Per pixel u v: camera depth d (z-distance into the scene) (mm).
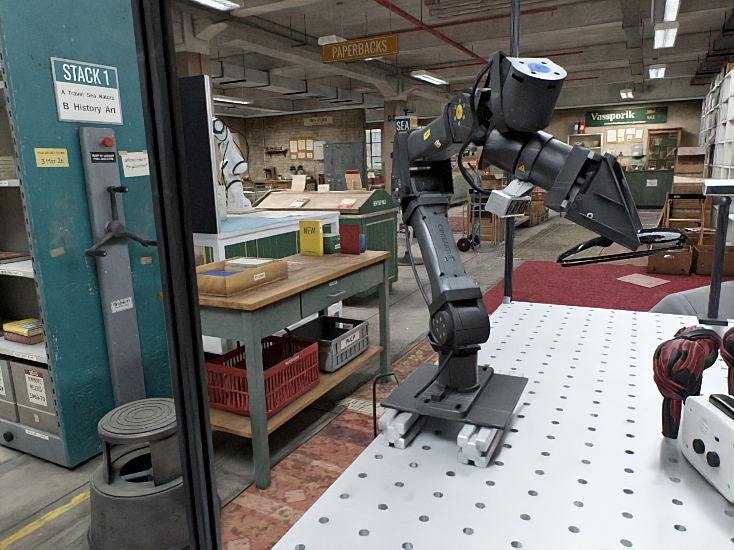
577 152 569
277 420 2213
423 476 708
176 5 5659
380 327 3057
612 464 722
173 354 428
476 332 794
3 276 2778
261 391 2045
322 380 2612
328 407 2821
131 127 2428
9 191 2612
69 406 2250
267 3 5945
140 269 2524
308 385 2485
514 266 6428
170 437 1762
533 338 1244
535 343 1208
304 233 2936
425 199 889
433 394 802
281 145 14694
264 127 14834
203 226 2806
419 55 10632
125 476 1850
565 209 597
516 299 4882
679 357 749
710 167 9358
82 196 2238
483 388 856
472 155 16721
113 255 2340
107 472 1761
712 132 9248
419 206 888
